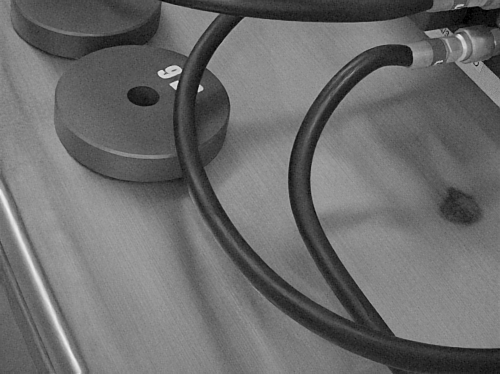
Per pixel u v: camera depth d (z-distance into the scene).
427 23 0.764
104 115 0.709
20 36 0.817
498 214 0.748
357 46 0.899
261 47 0.868
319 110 0.684
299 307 0.551
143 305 0.615
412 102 0.845
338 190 0.736
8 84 0.763
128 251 0.649
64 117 0.699
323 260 0.640
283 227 0.694
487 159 0.801
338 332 0.523
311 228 0.657
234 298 0.634
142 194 0.694
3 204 0.632
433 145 0.802
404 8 0.657
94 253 0.642
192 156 0.668
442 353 0.466
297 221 0.666
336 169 0.755
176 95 0.709
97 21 0.803
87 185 0.691
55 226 0.654
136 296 0.620
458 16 0.778
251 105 0.798
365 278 0.669
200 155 0.710
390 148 0.788
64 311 0.599
